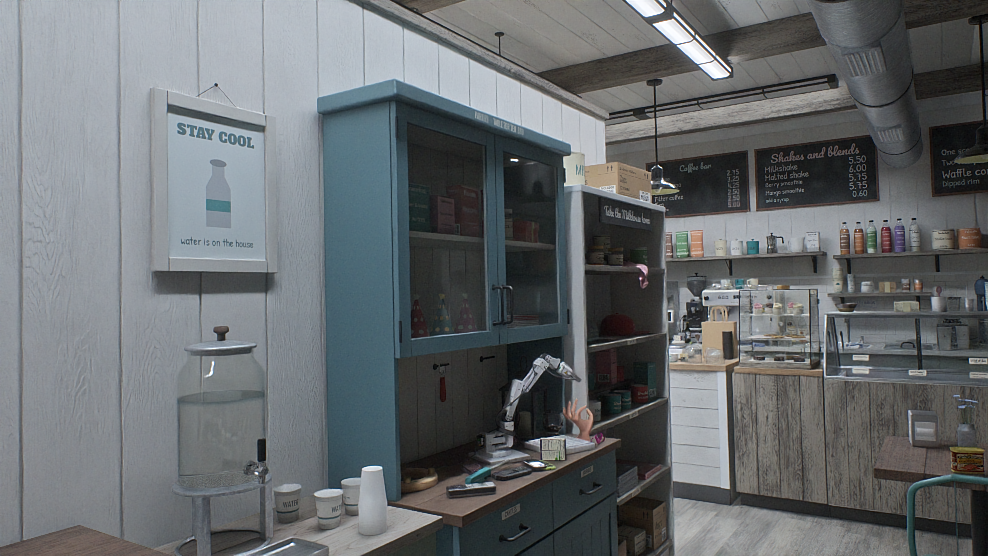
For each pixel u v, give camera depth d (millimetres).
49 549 1316
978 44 4542
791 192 6495
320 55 2108
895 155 5410
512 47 4405
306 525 1724
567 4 3763
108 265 1549
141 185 1620
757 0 3766
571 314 2829
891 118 4207
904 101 3983
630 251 3594
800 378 4283
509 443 2372
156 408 1632
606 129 6504
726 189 6825
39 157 1438
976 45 4560
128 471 1571
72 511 1468
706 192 6933
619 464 3317
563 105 3478
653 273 3658
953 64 4947
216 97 1797
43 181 1443
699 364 4627
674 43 3757
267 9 1946
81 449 1488
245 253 1844
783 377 4338
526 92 3166
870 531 3989
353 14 2235
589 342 3083
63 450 1457
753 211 6691
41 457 1421
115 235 1565
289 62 2006
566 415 2635
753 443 4432
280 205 1960
